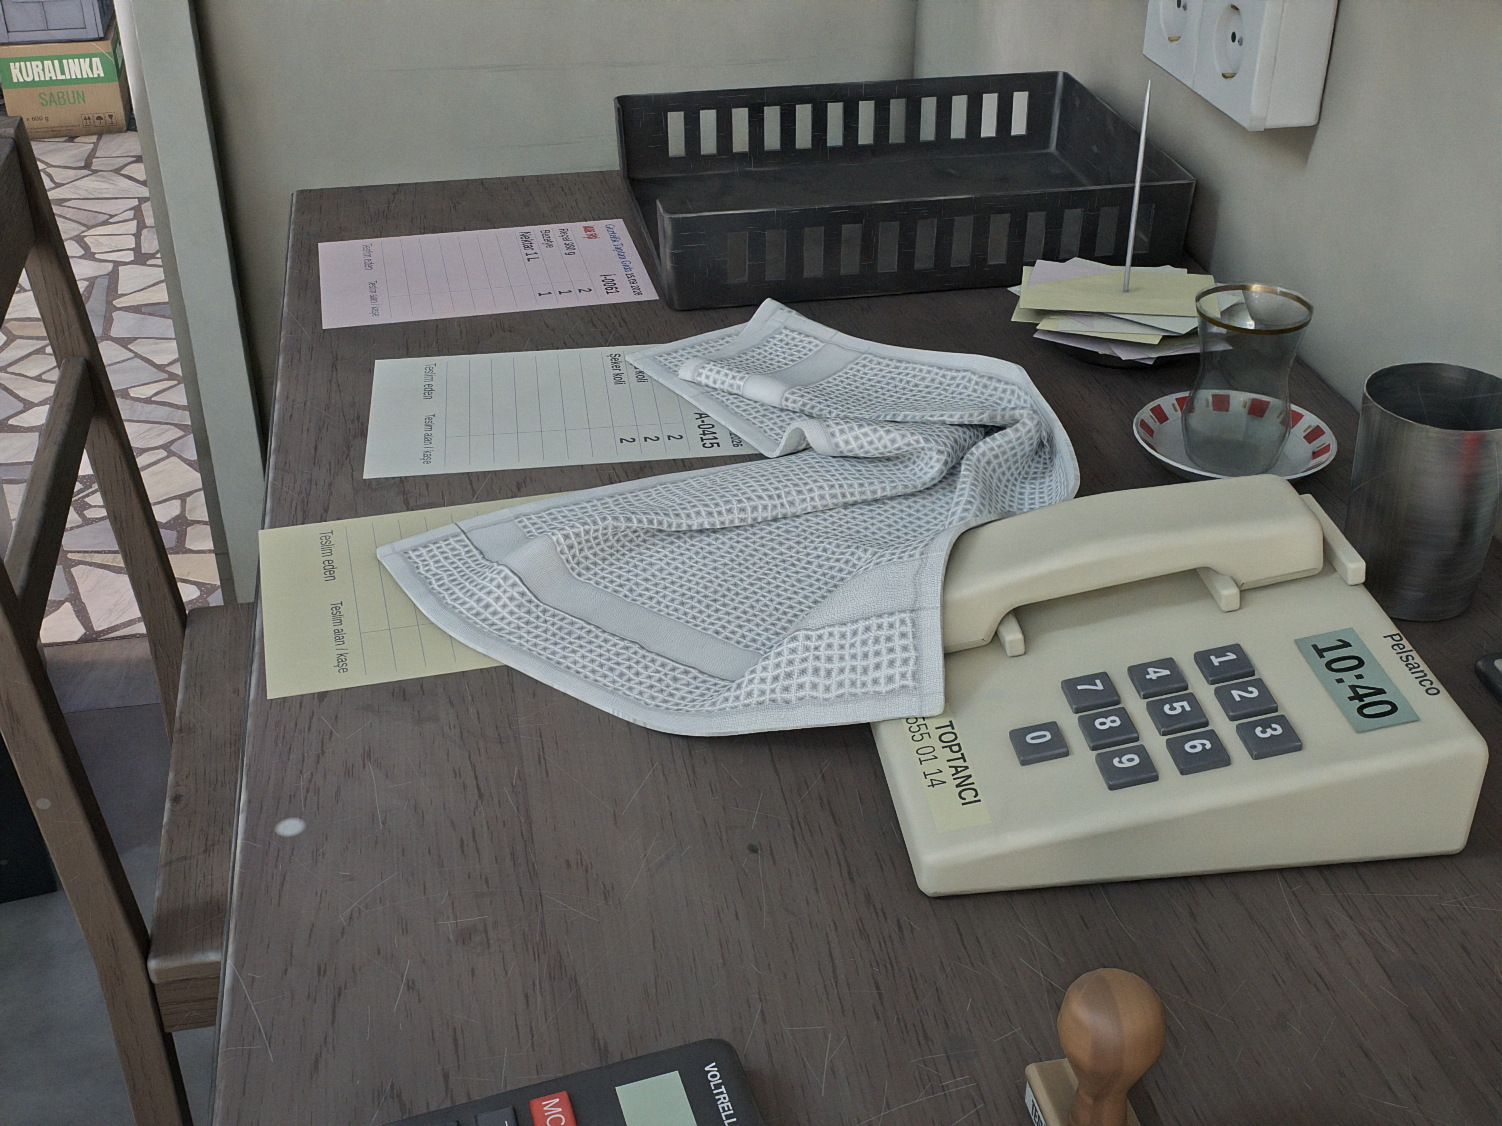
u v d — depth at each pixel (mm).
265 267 1801
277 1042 591
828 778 711
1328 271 1020
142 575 1323
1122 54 1284
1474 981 614
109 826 1850
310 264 1183
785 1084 575
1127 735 670
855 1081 576
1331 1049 588
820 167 1338
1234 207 1130
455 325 1096
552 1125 536
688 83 1786
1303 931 636
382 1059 584
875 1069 580
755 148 1325
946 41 1702
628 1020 599
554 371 1038
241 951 627
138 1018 1066
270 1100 569
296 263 1184
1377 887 656
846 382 1006
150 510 1318
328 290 1143
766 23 1770
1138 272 1083
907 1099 570
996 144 1359
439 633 801
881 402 983
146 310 3011
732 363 1020
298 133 1739
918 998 608
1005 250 1134
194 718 1253
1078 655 723
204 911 1083
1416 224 924
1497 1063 582
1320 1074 578
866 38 1797
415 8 1700
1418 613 805
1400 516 784
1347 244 996
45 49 3715
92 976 1663
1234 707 673
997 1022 598
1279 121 1006
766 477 895
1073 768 665
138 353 2863
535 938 633
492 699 758
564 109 1776
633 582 832
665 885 657
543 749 728
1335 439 921
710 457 947
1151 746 668
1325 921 640
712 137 1820
